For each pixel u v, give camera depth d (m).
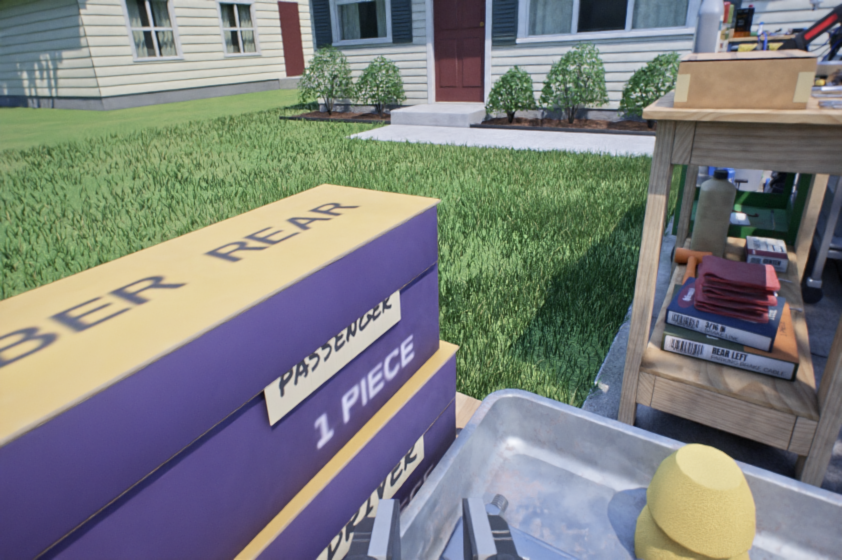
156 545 0.146
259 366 0.166
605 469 0.302
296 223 0.230
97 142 6.939
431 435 0.285
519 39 6.655
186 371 0.142
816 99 1.047
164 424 0.138
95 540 0.129
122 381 0.126
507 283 2.242
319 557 0.209
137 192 4.145
